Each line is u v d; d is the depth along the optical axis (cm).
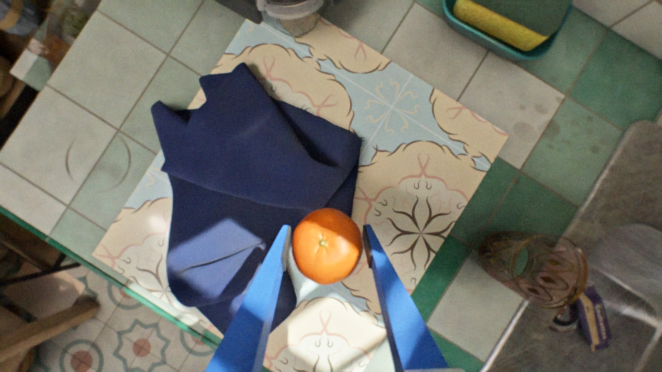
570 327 43.0
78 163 26.4
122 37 26.8
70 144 26.5
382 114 26.5
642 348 43.1
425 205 26.3
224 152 23.6
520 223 26.5
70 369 110.3
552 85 26.8
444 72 26.8
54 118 26.5
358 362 25.9
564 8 22.3
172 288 22.4
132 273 26.0
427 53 26.8
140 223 26.2
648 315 43.2
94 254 26.1
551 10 22.3
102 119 26.6
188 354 110.7
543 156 26.6
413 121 26.5
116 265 26.1
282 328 26.0
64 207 26.3
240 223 24.2
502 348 25.8
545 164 26.6
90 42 26.7
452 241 26.4
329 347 25.9
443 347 26.1
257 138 22.8
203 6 26.9
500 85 26.8
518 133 26.7
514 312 26.3
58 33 56.2
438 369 9.0
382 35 26.9
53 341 110.6
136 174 26.4
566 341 43.0
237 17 26.9
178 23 26.8
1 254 109.4
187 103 26.6
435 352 9.7
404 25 26.9
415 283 26.1
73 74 26.7
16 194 26.3
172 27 26.8
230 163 23.5
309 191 22.2
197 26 26.8
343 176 22.6
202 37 26.8
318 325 26.0
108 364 110.5
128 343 110.7
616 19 25.9
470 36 25.6
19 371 101.5
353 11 26.9
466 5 23.6
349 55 26.6
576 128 26.7
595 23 27.0
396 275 13.3
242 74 24.4
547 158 26.6
